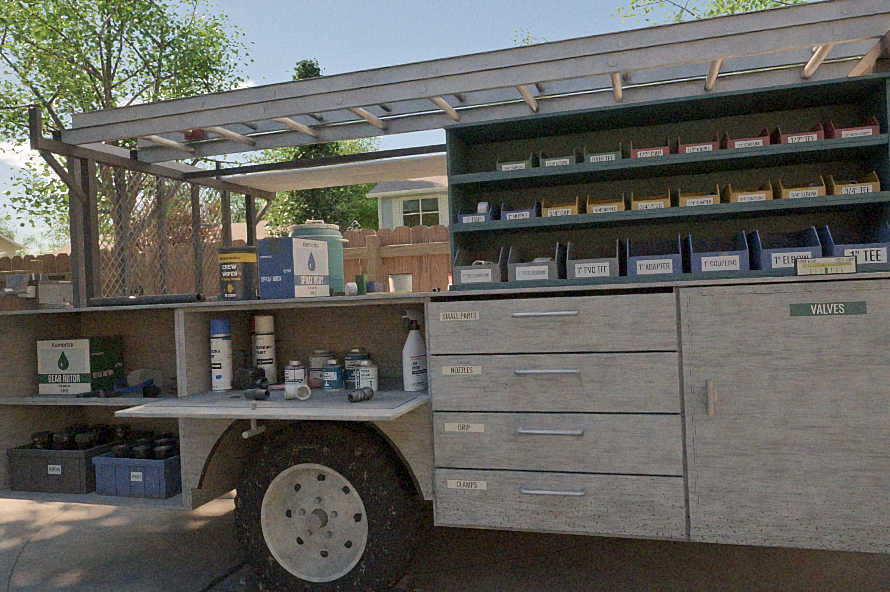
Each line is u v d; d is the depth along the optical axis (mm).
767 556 2346
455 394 1823
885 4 1838
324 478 2071
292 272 2037
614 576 2239
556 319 1740
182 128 2477
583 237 2136
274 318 2480
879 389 1528
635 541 2535
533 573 2291
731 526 1623
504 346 1781
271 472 2054
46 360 2490
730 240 1994
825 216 1935
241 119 2403
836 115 1924
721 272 1739
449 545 2578
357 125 2717
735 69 2277
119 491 2239
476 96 2543
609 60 2025
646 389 1677
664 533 1668
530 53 2124
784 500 1588
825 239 1749
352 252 5239
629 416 1690
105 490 2257
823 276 1555
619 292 2118
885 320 1523
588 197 1968
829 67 2219
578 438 1727
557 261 1909
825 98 1853
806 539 1574
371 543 1960
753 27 1935
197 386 2143
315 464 2010
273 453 2050
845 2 1866
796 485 1580
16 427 2445
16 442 2443
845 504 1551
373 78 2282
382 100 2244
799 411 1577
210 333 2153
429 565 2397
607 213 1894
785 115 1962
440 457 1837
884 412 1526
